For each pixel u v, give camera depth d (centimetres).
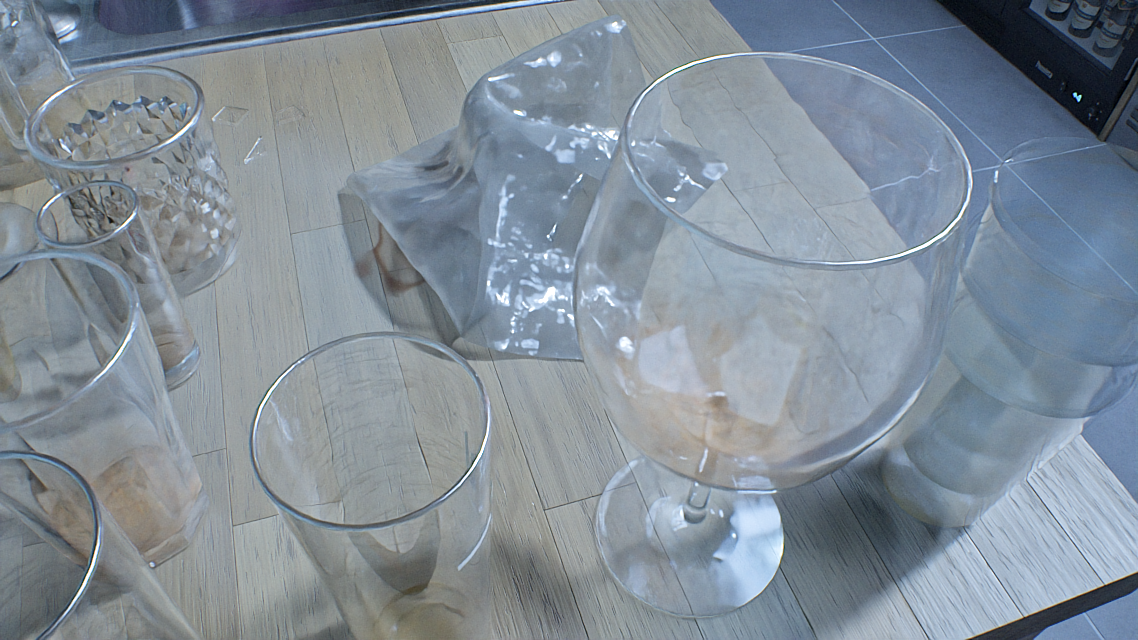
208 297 43.7
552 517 35.9
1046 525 36.1
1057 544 35.5
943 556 35.1
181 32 60.6
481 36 61.5
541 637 32.4
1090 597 35.3
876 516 36.3
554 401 39.9
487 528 23.7
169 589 33.2
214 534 34.9
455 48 60.3
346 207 48.6
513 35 61.7
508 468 37.4
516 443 38.3
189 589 33.2
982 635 33.2
